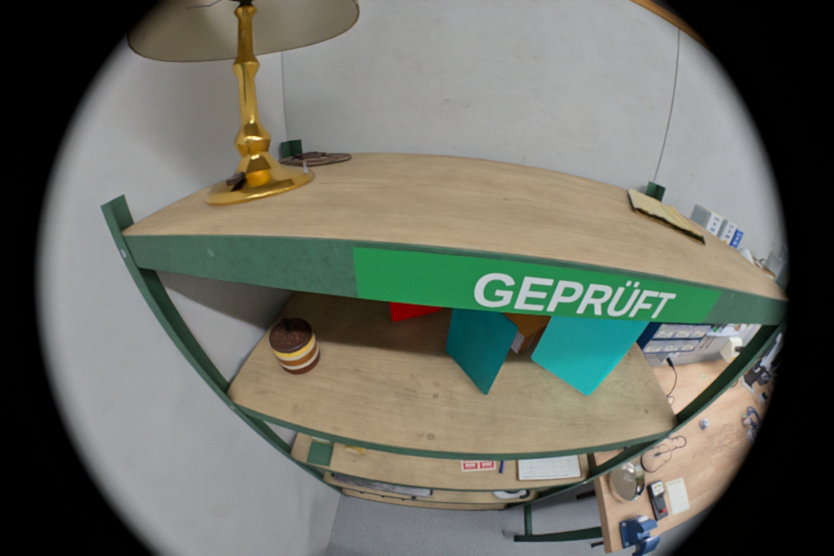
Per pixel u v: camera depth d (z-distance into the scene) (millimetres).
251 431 458
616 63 309
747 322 121
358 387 414
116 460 132
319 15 205
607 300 131
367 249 133
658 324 475
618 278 121
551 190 277
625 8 217
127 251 166
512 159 493
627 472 481
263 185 209
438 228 149
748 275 134
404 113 466
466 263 130
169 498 194
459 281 137
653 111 342
